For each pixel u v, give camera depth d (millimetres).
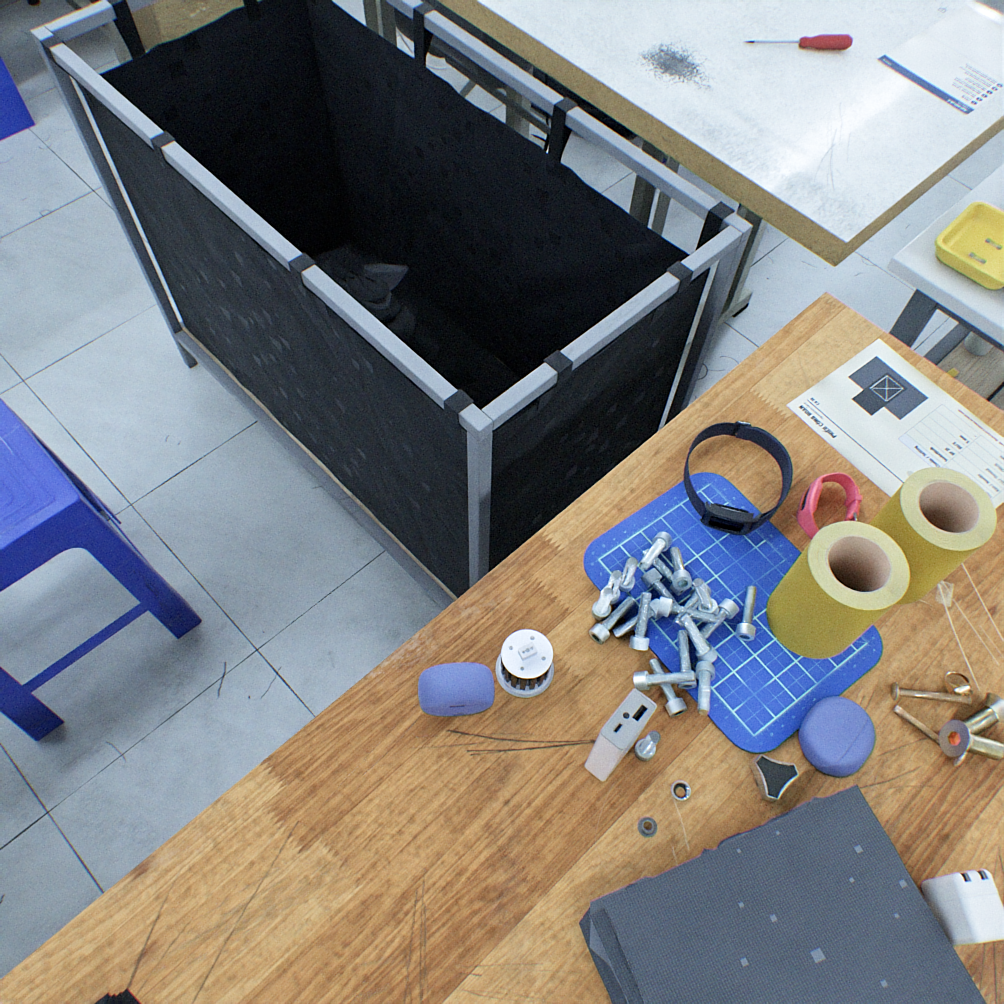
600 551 820
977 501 730
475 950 656
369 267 1537
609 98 1175
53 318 1900
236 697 1508
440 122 1383
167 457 1738
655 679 746
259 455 1748
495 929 664
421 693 709
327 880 676
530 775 721
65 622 1563
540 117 2285
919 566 742
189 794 1427
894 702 763
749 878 654
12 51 2339
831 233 1044
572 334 1481
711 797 717
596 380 1121
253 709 1498
